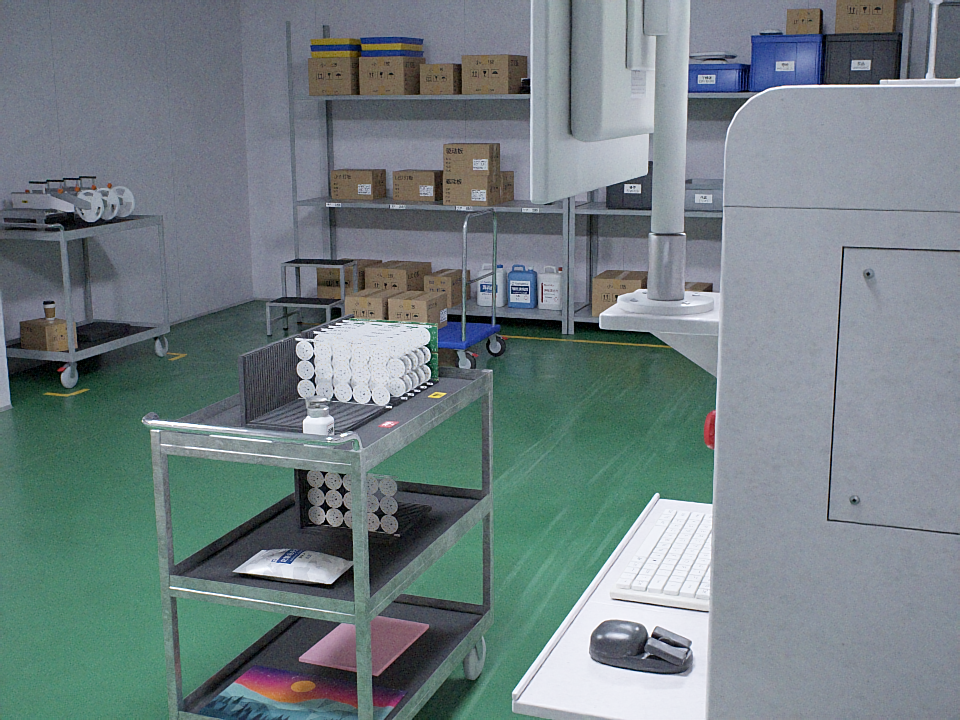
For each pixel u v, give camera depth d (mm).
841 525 1074
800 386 1062
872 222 1014
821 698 1112
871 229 1015
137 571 4139
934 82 3272
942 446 1031
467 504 3248
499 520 4605
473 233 8833
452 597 3907
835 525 1076
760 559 1106
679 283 1137
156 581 4053
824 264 1034
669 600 1435
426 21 8632
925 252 1005
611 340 7907
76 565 4196
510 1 8395
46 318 6929
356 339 2986
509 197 8526
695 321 1095
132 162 8032
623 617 1414
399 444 2666
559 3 978
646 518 1740
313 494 3049
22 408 6304
